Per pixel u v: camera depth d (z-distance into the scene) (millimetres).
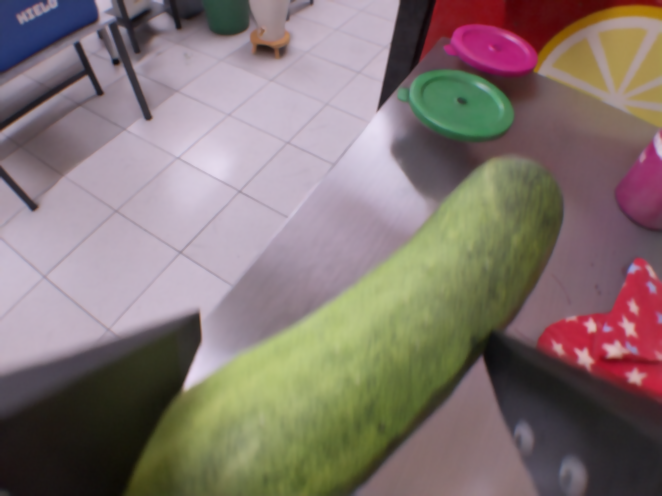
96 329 1055
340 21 2155
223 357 226
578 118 391
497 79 419
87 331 1049
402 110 371
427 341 86
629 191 306
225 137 1533
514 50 386
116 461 65
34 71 1732
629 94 459
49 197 1305
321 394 77
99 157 1429
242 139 1533
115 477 65
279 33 1814
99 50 1853
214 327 236
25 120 1528
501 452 206
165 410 81
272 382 79
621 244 297
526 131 369
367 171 320
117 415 65
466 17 505
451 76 342
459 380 94
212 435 72
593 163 351
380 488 192
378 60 1940
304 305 249
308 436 72
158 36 1951
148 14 1842
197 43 1927
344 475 74
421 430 210
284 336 94
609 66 450
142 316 1089
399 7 547
